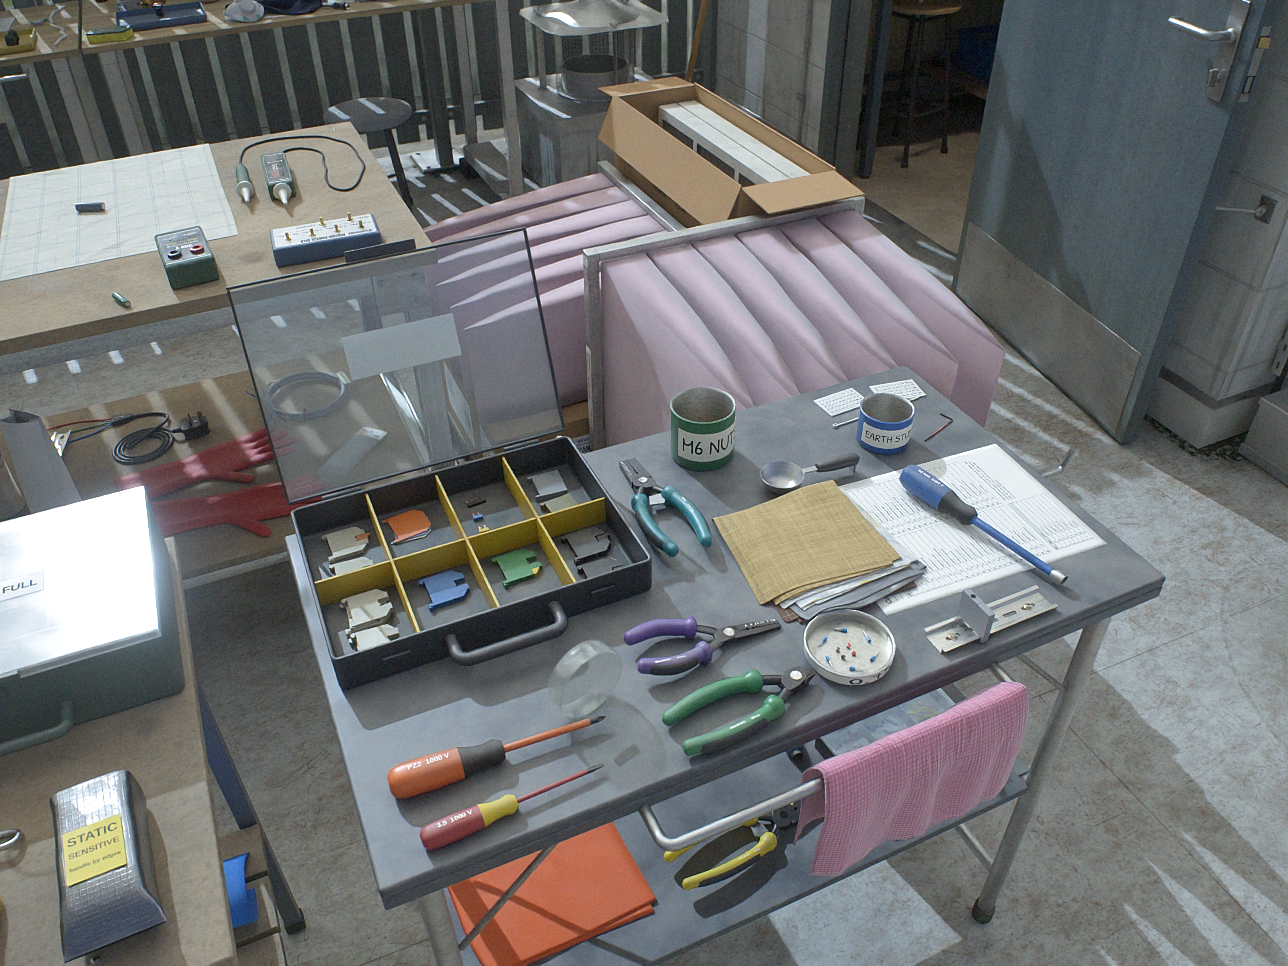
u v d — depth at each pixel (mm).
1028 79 2639
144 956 758
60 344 1479
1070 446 2570
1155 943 1545
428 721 961
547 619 1053
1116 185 2399
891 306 1727
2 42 2785
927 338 1666
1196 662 1996
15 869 815
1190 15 2082
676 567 1127
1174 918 1576
